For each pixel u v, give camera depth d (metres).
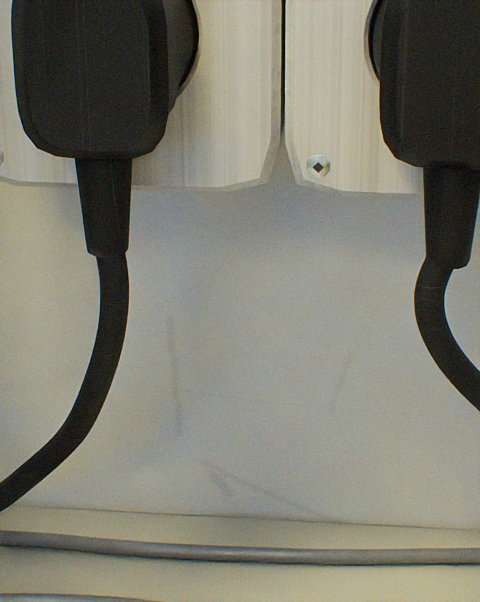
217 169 0.338
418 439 0.424
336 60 0.324
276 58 0.326
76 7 0.296
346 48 0.323
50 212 0.407
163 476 0.438
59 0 0.296
